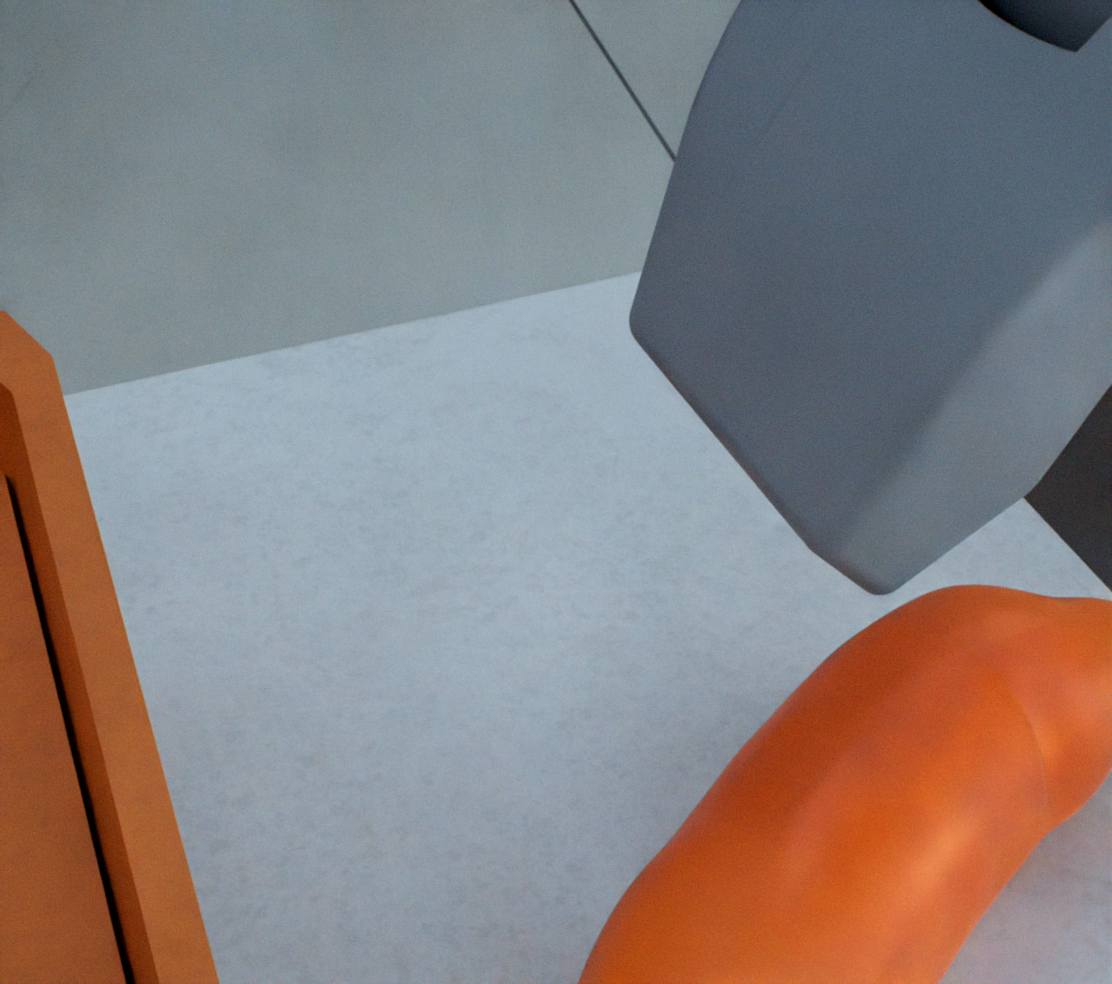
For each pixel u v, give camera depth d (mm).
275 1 2144
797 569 620
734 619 610
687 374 446
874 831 504
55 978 469
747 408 434
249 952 548
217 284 1920
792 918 488
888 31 425
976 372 402
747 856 498
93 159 2010
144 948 453
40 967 471
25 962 472
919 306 407
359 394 656
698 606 612
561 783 578
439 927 553
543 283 1927
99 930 474
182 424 648
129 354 1870
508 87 2076
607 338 671
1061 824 573
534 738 586
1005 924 556
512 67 2093
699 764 582
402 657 601
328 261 1938
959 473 416
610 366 665
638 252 1951
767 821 504
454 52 2104
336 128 2039
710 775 580
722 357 440
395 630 606
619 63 2099
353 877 561
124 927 472
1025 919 557
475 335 671
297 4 2142
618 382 661
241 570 617
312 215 1972
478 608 611
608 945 497
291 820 570
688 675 599
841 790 509
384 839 567
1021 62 407
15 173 1997
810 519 421
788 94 435
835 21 433
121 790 468
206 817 570
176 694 592
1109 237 393
